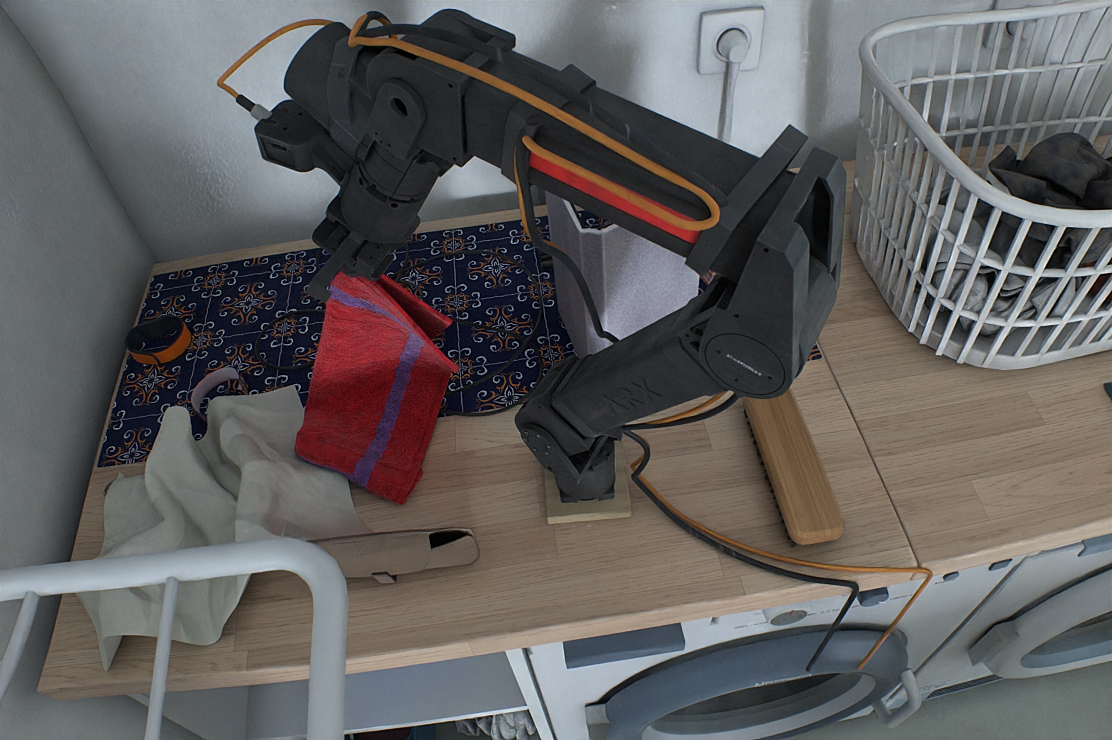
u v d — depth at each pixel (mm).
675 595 667
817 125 1052
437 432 801
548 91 405
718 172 385
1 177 729
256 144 958
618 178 395
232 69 533
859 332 845
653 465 754
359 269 580
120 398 866
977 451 735
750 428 772
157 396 863
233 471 768
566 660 776
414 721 1030
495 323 897
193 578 341
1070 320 716
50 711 687
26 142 777
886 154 762
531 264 958
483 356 864
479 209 1086
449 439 794
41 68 818
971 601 923
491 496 746
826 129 1059
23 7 774
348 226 562
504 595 679
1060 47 987
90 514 765
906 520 695
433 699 1048
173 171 967
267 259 1004
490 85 412
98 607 658
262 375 871
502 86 374
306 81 477
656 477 745
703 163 388
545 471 744
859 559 675
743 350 413
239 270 994
